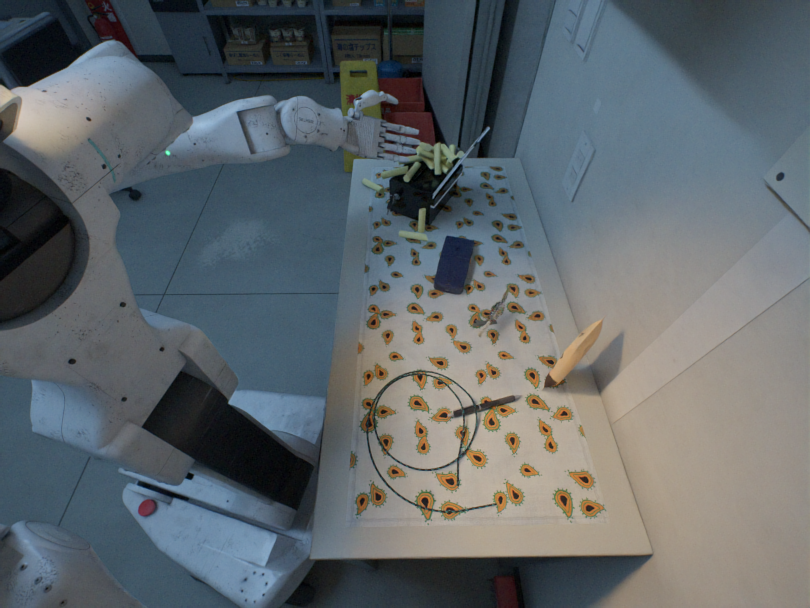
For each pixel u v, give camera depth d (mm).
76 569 386
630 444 603
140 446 506
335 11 2856
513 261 885
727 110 421
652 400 550
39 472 1403
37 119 313
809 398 339
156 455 542
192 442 622
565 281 833
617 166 632
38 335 341
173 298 1883
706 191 450
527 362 729
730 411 420
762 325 382
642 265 570
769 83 373
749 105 394
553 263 882
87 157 338
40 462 1424
